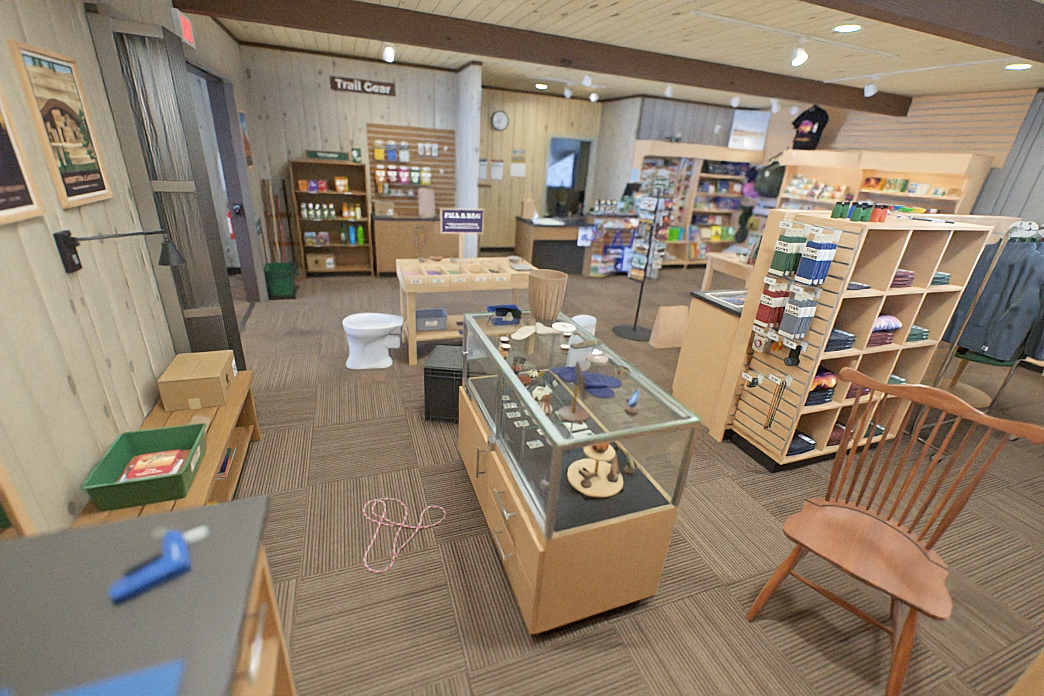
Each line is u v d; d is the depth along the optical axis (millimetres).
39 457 1459
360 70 5656
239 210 4674
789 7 2931
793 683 1658
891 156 5458
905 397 1782
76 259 1700
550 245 6931
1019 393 4141
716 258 5177
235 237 4785
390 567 1999
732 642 1787
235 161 4522
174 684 731
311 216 5836
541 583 1581
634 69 4353
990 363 3655
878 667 1732
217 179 5071
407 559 2049
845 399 2769
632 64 4327
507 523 1845
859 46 3676
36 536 986
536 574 1559
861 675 1700
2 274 1371
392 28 3557
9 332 1379
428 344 4307
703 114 7555
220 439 2053
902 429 1797
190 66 3373
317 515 2255
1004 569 2217
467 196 6088
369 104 5835
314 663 1616
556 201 11087
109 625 820
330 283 5946
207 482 1795
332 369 3709
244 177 4602
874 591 2051
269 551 2041
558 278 2380
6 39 1473
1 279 1365
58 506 1527
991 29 2530
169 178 2335
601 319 5307
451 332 3991
